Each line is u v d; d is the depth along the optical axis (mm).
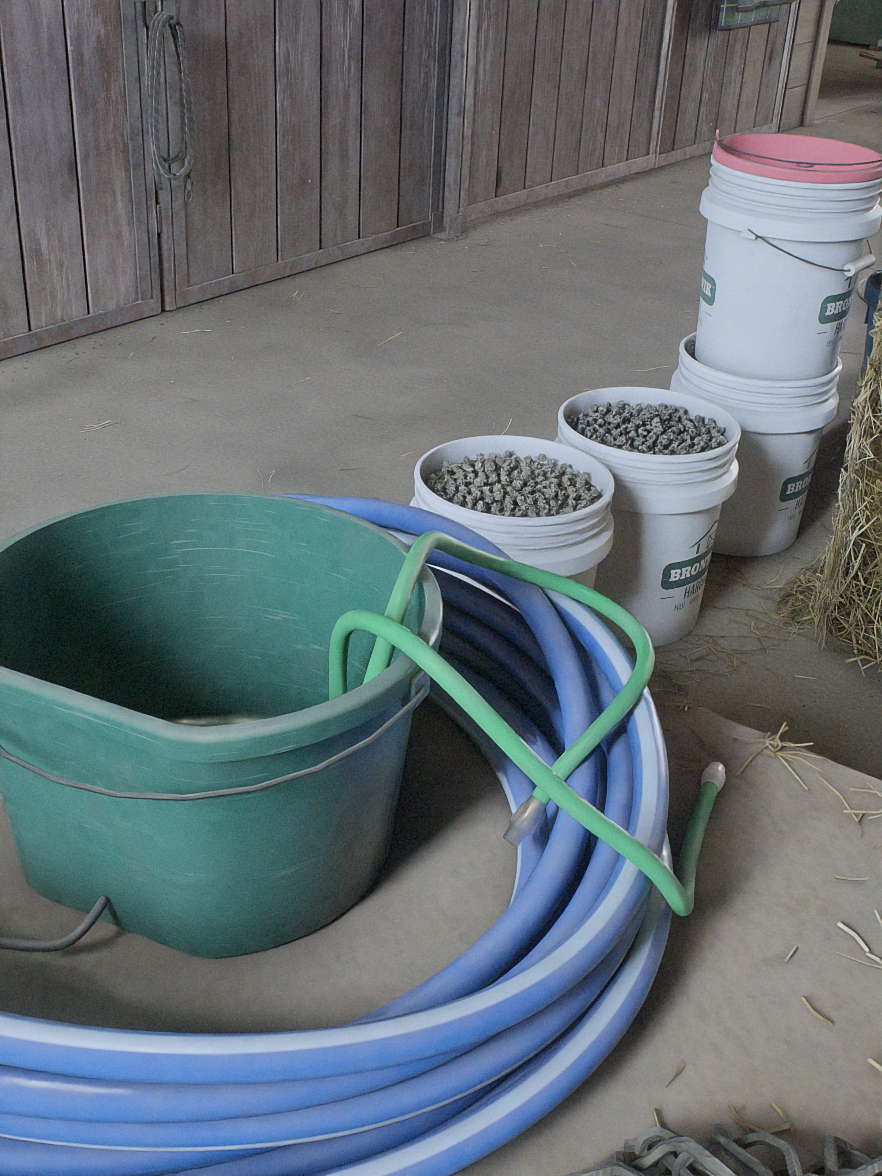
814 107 6428
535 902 880
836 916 980
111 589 1061
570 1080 795
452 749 1131
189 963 912
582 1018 854
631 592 2306
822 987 920
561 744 1111
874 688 2289
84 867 913
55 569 1019
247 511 1066
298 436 3074
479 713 844
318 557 1063
